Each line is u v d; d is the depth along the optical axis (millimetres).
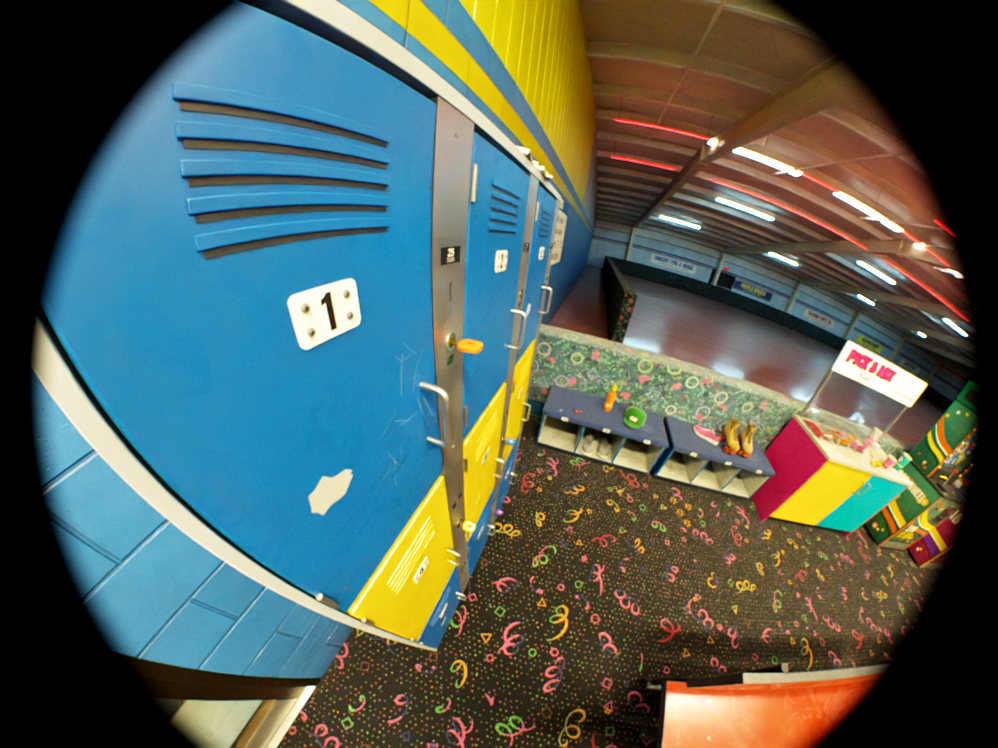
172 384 77
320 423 184
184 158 50
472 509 806
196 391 90
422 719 665
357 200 151
